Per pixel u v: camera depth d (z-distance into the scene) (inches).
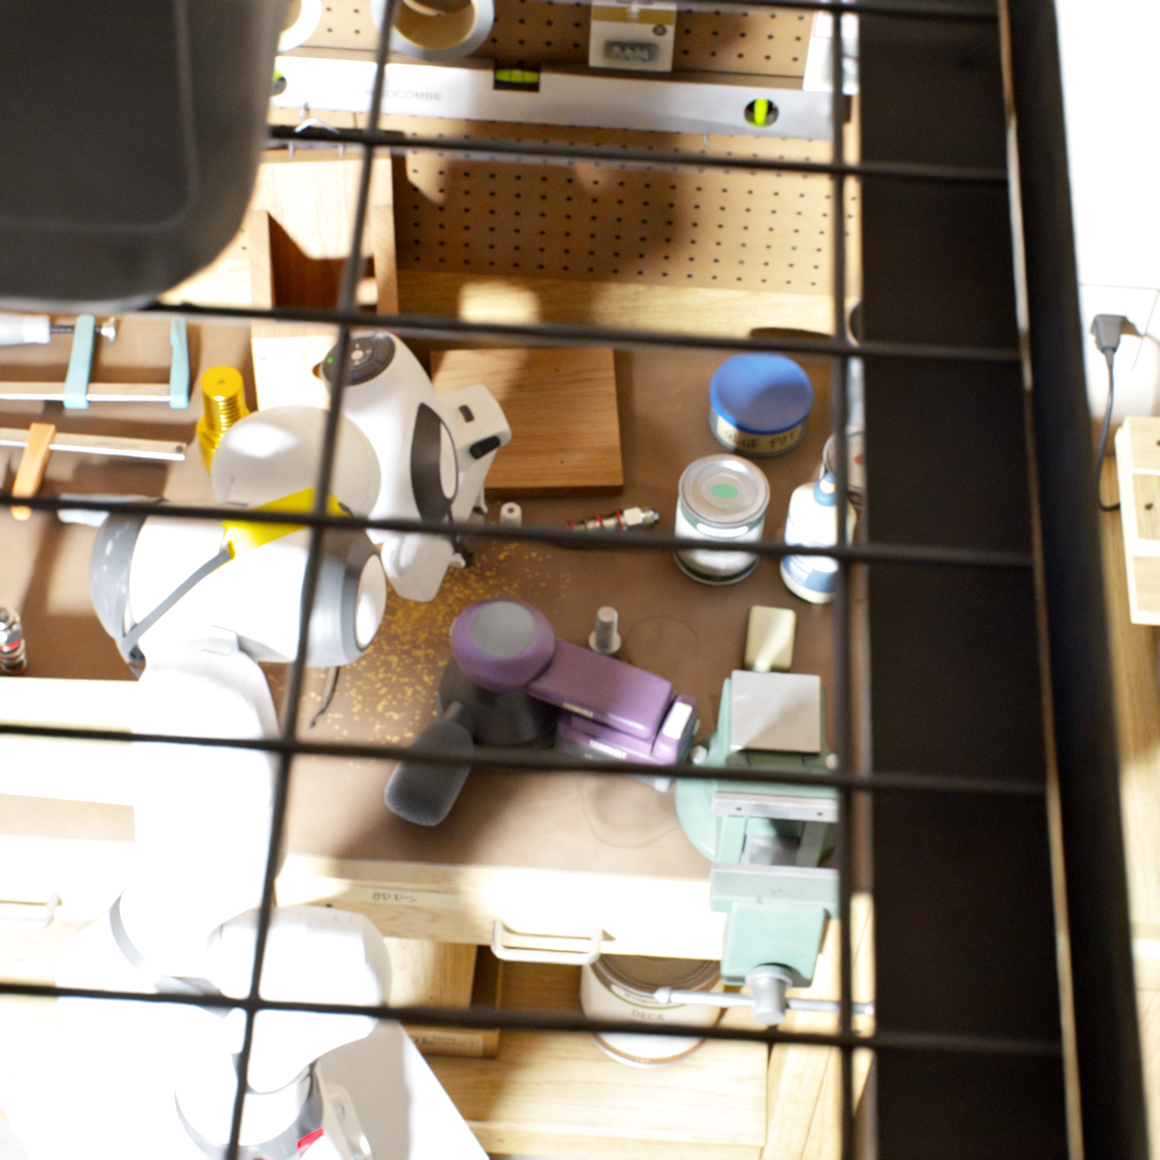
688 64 93.35
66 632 96.69
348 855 91.63
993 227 21.55
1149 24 92.24
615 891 92.65
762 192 98.59
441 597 98.22
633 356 105.50
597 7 89.84
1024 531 19.72
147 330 105.37
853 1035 16.91
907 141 22.10
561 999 118.71
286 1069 78.49
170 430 102.42
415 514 86.99
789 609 98.48
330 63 93.04
